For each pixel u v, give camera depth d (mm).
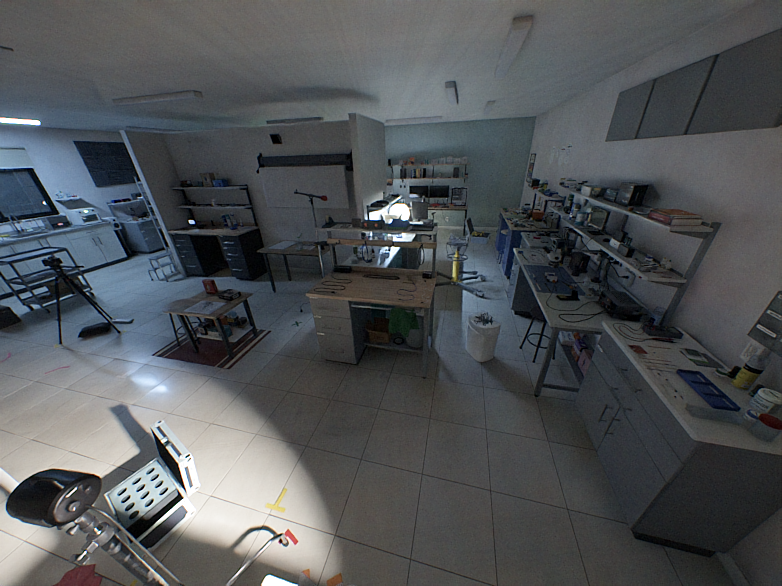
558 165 4445
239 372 2817
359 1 1371
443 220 7777
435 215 7768
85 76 2369
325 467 1924
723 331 1521
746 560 1317
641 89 2370
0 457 2072
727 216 1554
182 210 5049
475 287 4416
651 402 1413
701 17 1683
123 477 1909
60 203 5527
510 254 4440
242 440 2130
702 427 1153
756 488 1168
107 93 2950
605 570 1411
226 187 4507
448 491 1762
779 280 1279
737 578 1339
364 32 1715
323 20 1547
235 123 5629
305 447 2064
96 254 5688
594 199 2571
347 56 2112
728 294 1511
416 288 2474
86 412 2423
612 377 1764
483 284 4506
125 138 4153
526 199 6465
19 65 2067
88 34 1618
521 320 3513
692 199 1800
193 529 1625
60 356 3153
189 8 1381
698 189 1761
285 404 2430
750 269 1409
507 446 2018
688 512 1327
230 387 2634
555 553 1476
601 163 3045
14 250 4637
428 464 1920
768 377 1290
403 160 7311
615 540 1517
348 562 1470
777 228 1305
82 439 2185
